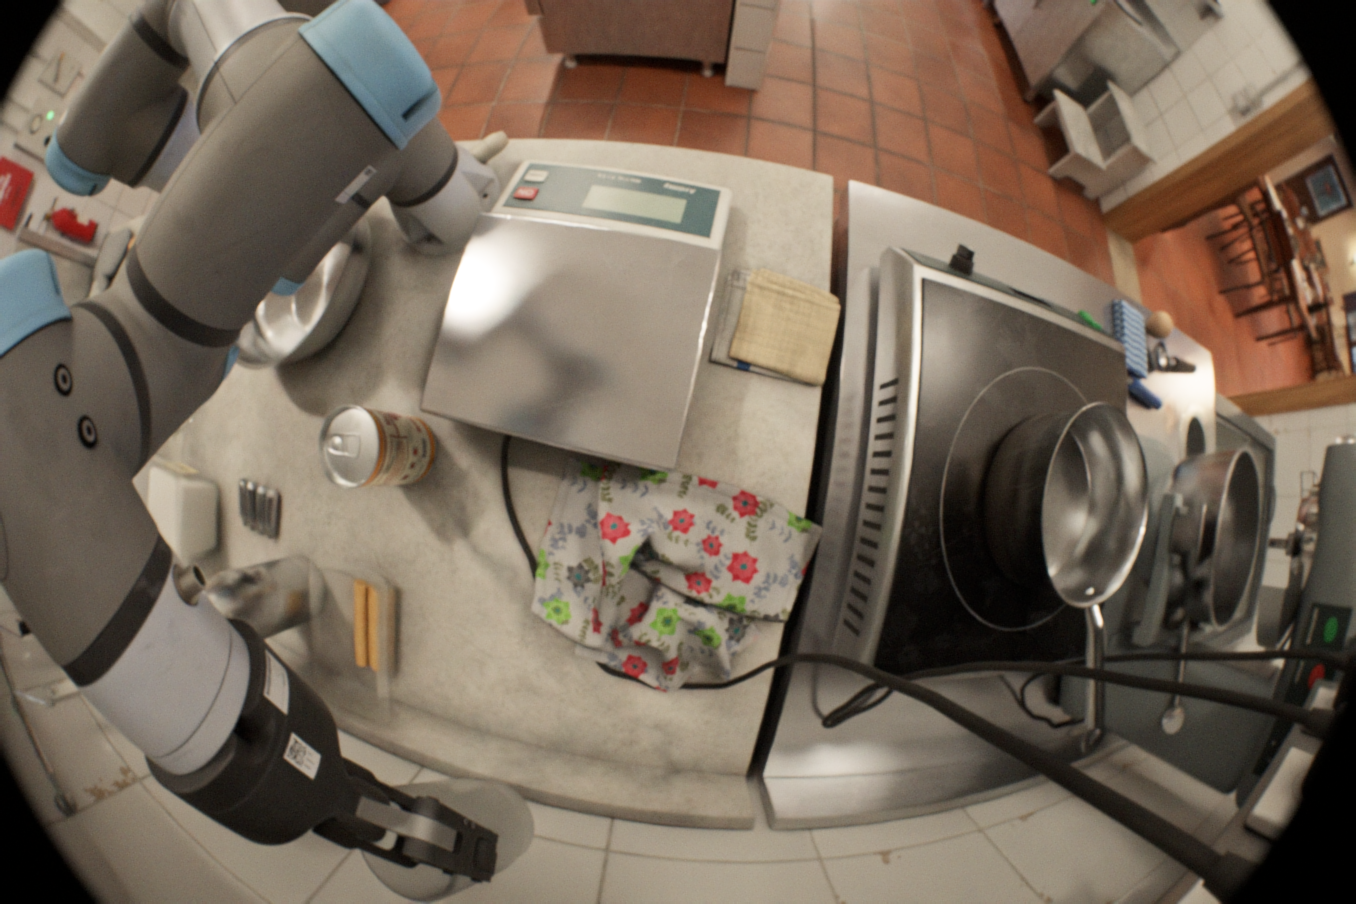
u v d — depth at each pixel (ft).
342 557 1.443
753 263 1.489
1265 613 0.388
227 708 0.233
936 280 1.153
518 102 4.704
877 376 1.383
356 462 1.121
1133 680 0.407
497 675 1.410
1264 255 2.924
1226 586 0.799
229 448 1.479
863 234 1.493
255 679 0.284
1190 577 0.814
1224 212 4.594
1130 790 0.772
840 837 1.069
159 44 0.205
